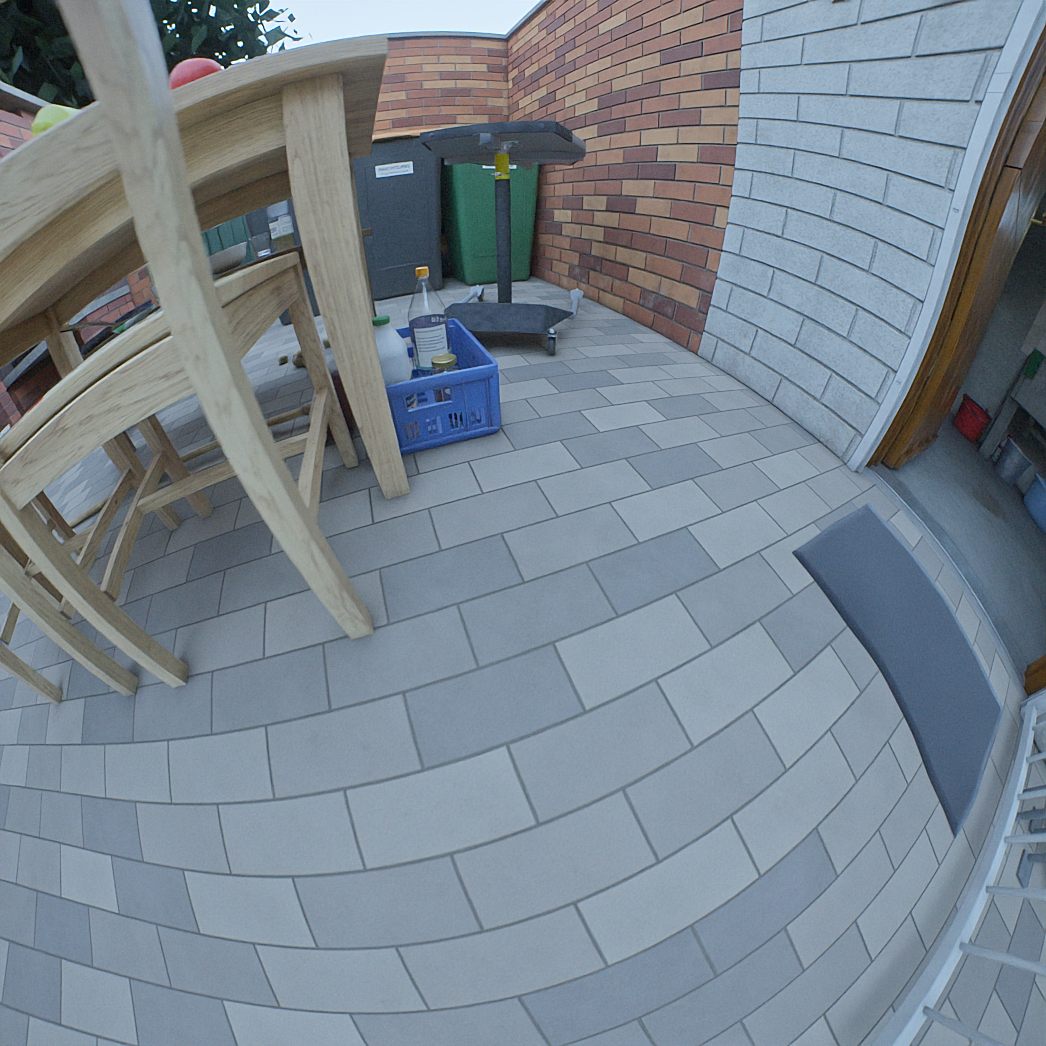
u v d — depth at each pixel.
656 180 0.923
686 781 0.338
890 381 0.540
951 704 0.297
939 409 0.657
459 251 1.824
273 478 0.273
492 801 0.336
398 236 1.558
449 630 0.481
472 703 0.414
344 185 0.263
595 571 0.544
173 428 0.951
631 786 0.342
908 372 0.479
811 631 0.454
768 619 0.475
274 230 0.701
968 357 0.504
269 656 0.441
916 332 0.411
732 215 0.744
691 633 0.470
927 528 0.591
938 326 0.380
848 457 0.739
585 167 1.211
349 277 0.354
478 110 1.377
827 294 0.608
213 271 0.675
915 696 0.337
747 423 0.856
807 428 0.848
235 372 0.212
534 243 1.988
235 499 0.668
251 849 0.257
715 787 0.328
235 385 0.211
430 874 0.275
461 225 1.638
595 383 0.967
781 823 0.279
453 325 0.905
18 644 0.316
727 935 0.191
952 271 0.240
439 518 0.620
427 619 0.492
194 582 0.519
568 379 0.981
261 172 0.411
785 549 0.566
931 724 0.292
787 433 0.838
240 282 0.218
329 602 0.400
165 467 0.490
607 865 0.281
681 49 0.361
